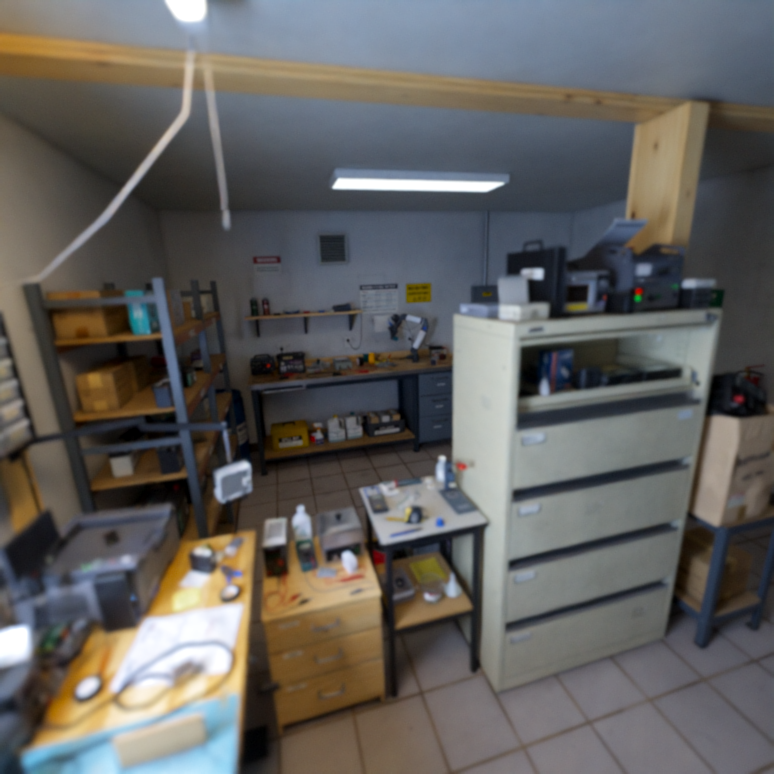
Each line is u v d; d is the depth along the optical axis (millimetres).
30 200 1641
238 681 972
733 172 2945
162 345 3096
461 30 1119
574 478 1558
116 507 2125
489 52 1235
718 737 1508
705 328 1510
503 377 1375
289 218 3792
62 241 1859
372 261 4095
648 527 1741
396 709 1651
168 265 3619
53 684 957
